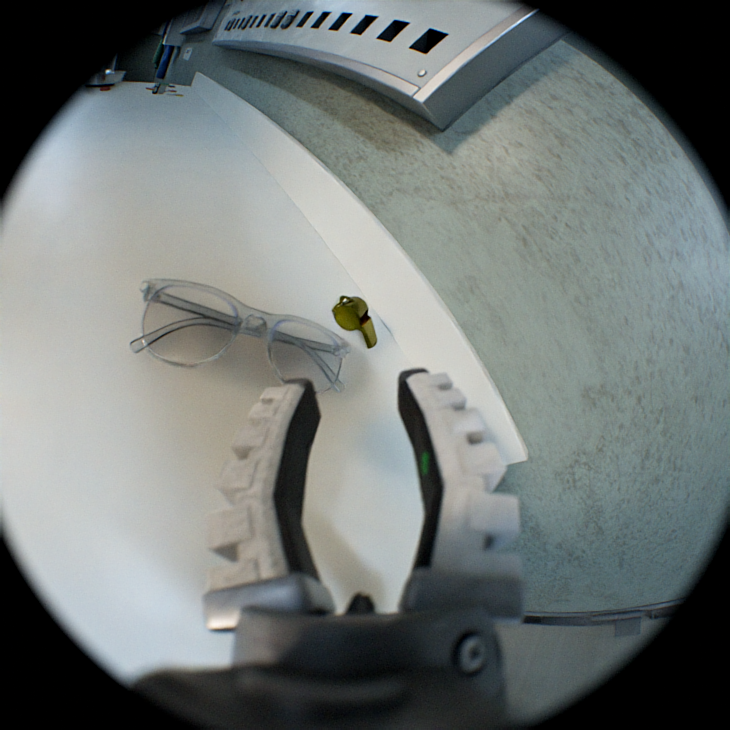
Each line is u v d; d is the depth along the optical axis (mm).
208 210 146
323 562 96
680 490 67
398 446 165
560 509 174
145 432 74
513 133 92
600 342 117
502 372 180
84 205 66
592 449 139
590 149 63
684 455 67
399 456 161
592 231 93
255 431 65
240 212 168
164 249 110
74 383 55
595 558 145
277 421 69
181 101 193
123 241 89
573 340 131
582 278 112
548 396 158
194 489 78
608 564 130
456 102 90
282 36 82
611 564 126
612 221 79
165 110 154
